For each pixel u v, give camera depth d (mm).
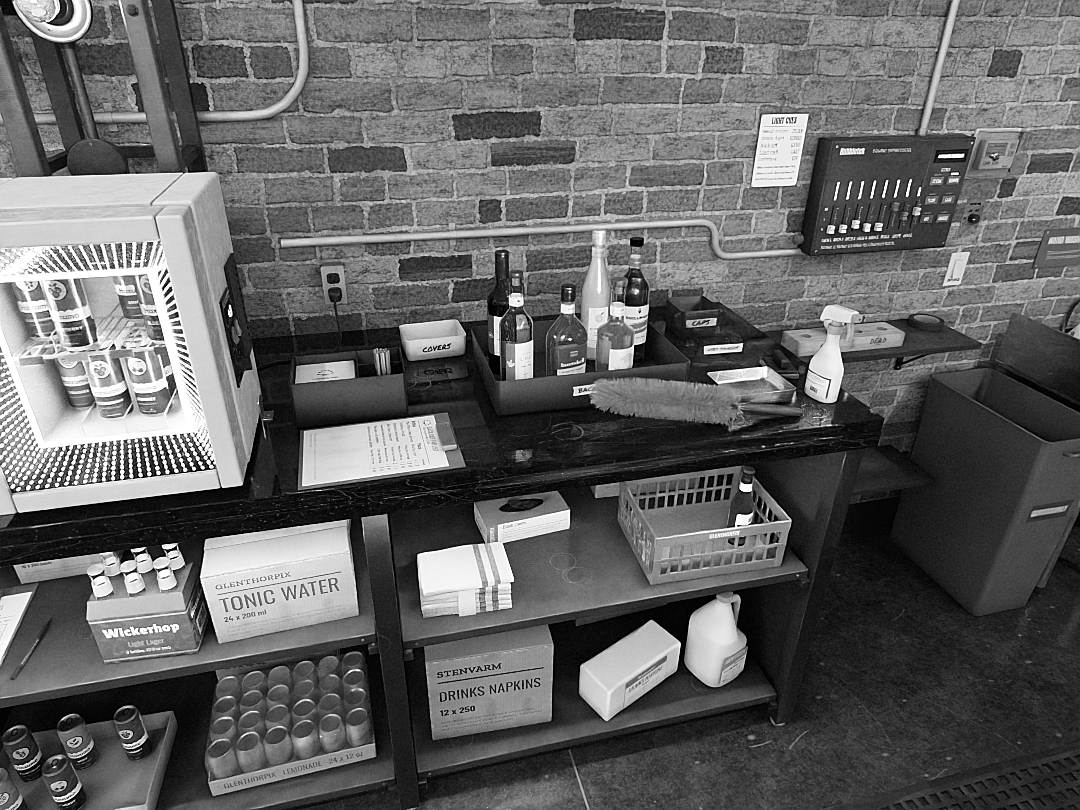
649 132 1937
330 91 1700
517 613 1664
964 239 2366
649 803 1873
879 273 2345
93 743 1802
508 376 1566
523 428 1502
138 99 1613
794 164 2081
